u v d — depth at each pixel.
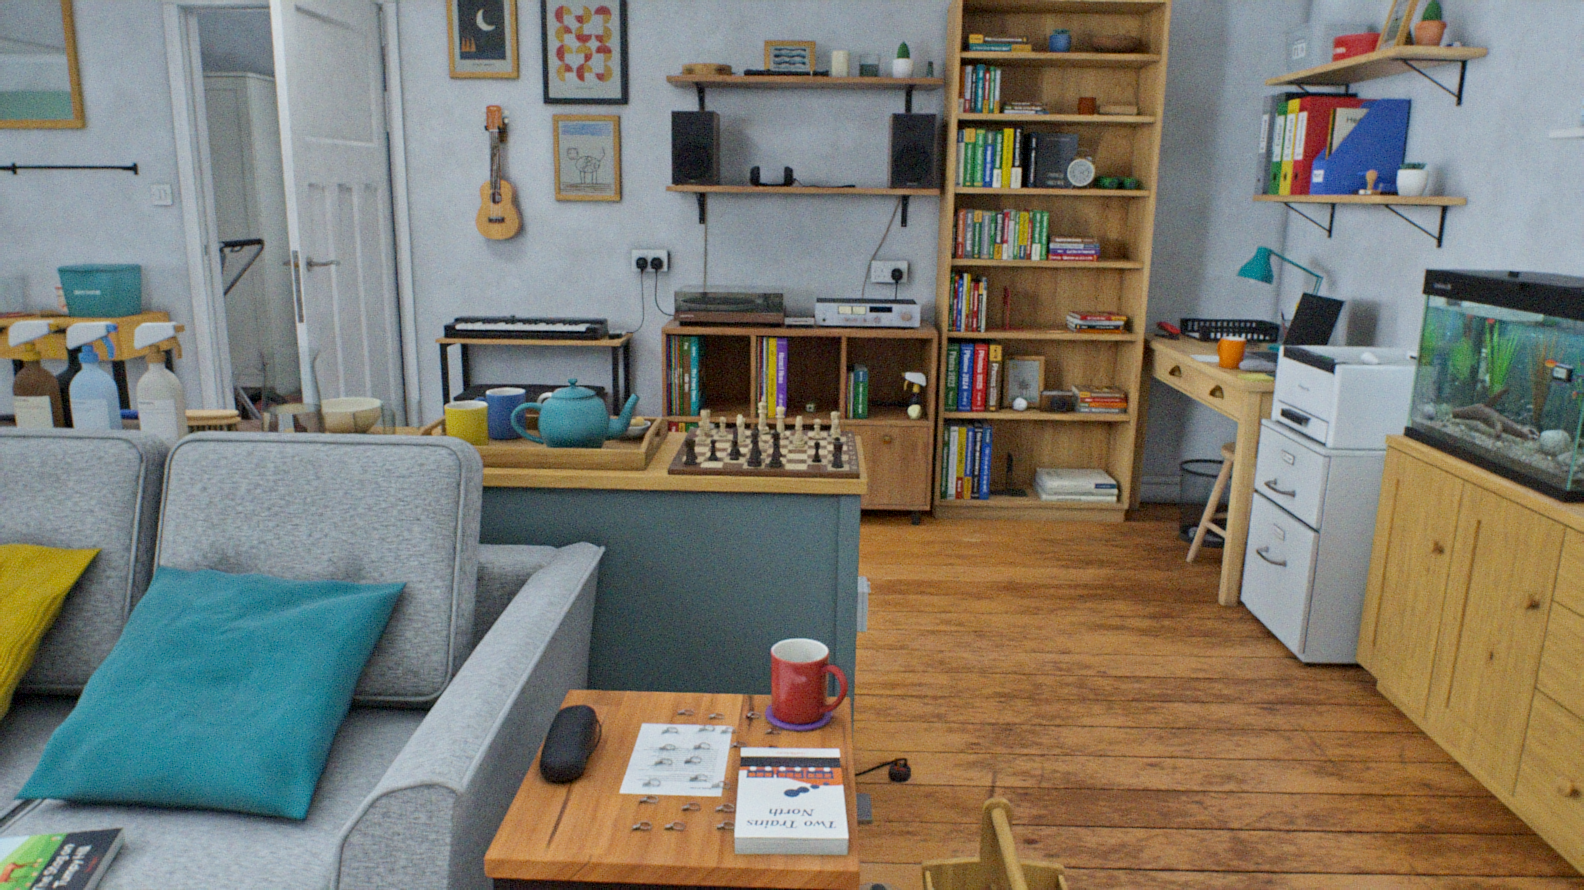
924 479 4.154
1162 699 2.783
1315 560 2.901
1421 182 3.136
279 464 1.754
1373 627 2.766
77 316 4.279
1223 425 4.513
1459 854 2.120
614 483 1.995
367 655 1.604
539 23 4.237
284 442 1.791
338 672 1.543
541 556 1.914
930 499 4.445
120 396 4.256
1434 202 3.095
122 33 4.295
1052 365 4.439
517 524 2.039
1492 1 2.977
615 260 4.441
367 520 1.736
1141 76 4.135
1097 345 4.414
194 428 2.253
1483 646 2.314
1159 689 2.841
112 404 2.060
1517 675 2.184
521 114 4.319
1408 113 3.398
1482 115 3.021
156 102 4.354
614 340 4.232
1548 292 2.157
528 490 2.023
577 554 1.919
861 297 4.442
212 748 1.432
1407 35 3.227
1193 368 3.757
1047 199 4.288
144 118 4.370
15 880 1.265
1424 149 3.319
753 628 2.071
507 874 1.188
